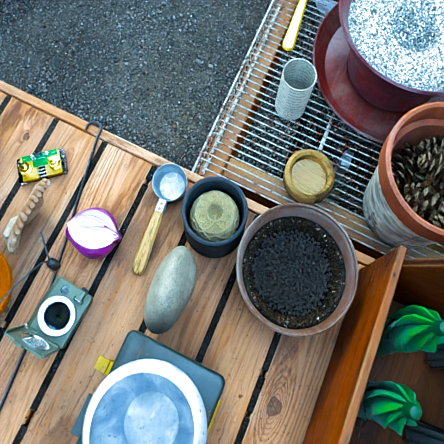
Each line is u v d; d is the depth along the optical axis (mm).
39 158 693
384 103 722
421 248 699
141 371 423
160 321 549
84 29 1734
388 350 554
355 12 677
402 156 604
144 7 1764
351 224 707
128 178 701
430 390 614
